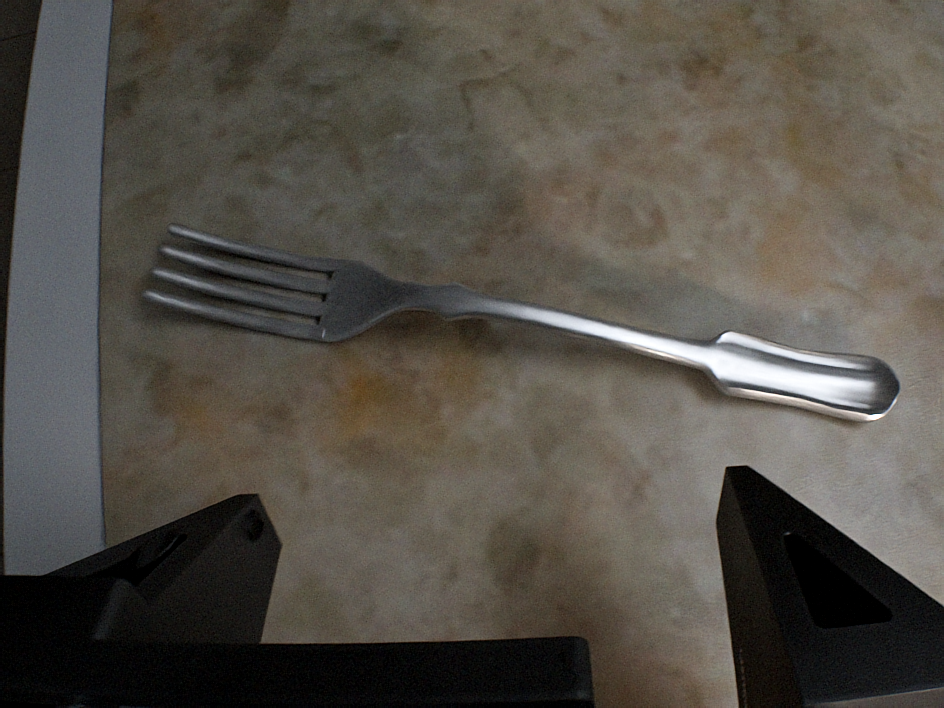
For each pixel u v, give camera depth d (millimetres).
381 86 214
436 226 197
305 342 186
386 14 224
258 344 186
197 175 203
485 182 202
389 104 212
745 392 175
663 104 212
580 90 214
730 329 181
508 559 168
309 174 203
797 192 202
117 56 220
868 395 175
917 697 87
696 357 176
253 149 206
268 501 172
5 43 1124
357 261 189
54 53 225
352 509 171
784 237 197
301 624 162
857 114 213
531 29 222
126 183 203
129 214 199
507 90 214
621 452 176
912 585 98
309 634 161
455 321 188
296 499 172
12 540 170
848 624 105
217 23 224
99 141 212
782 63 219
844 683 88
